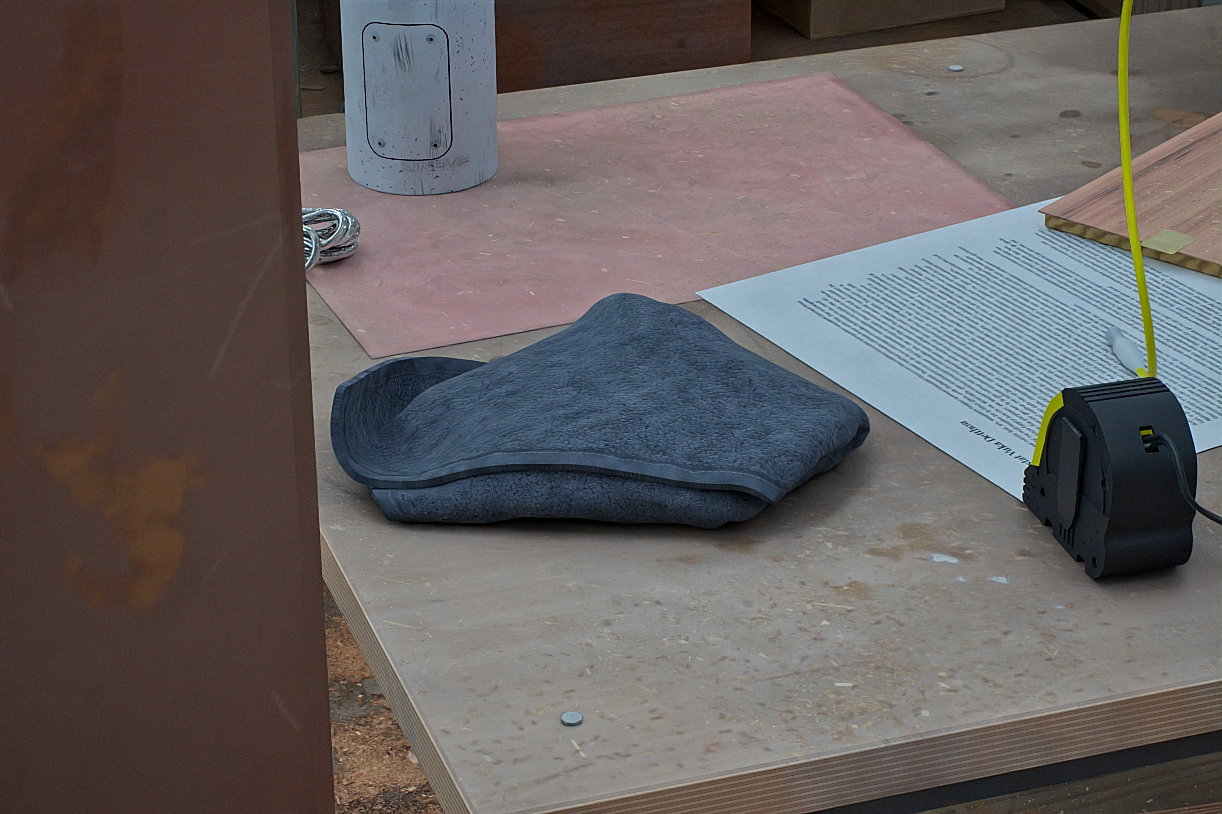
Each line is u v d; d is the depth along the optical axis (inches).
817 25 149.02
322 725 37.49
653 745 50.39
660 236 69.50
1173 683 52.05
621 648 53.19
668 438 57.06
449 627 53.87
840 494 58.27
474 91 71.23
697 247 68.92
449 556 56.18
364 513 57.69
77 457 34.66
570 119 76.19
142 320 34.20
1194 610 54.25
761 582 55.24
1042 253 68.48
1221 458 59.52
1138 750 54.45
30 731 35.97
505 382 59.45
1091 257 68.26
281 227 34.28
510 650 53.15
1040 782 54.01
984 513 57.55
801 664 52.67
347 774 106.70
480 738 50.61
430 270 67.85
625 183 72.38
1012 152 74.09
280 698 36.91
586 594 54.89
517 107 77.04
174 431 34.92
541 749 50.30
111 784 36.65
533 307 66.03
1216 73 78.99
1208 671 52.39
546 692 51.90
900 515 57.50
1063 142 74.67
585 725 50.95
